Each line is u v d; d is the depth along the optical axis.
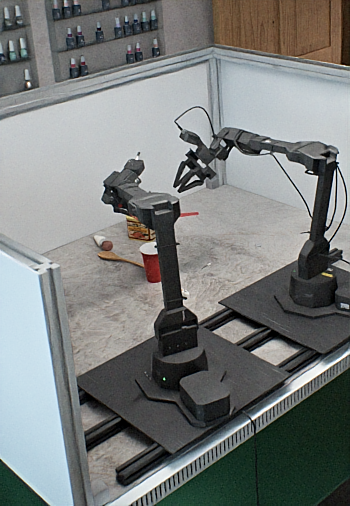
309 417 2.626
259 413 1.858
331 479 2.361
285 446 2.504
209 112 3.054
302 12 4.005
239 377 1.925
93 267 2.575
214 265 2.541
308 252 2.145
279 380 1.905
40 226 2.654
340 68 2.537
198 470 1.748
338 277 2.350
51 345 1.421
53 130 2.597
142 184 2.917
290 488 2.337
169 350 1.880
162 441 1.728
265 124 2.907
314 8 4.065
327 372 2.016
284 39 3.947
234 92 2.977
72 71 3.295
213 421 1.768
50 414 1.501
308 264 2.162
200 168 2.257
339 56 4.305
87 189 2.750
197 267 2.535
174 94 2.917
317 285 2.161
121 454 1.751
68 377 1.467
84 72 3.331
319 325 2.117
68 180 2.686
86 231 2.792
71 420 1.508
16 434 1.665
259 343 2.100
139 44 3.504
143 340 2.165
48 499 1.658
